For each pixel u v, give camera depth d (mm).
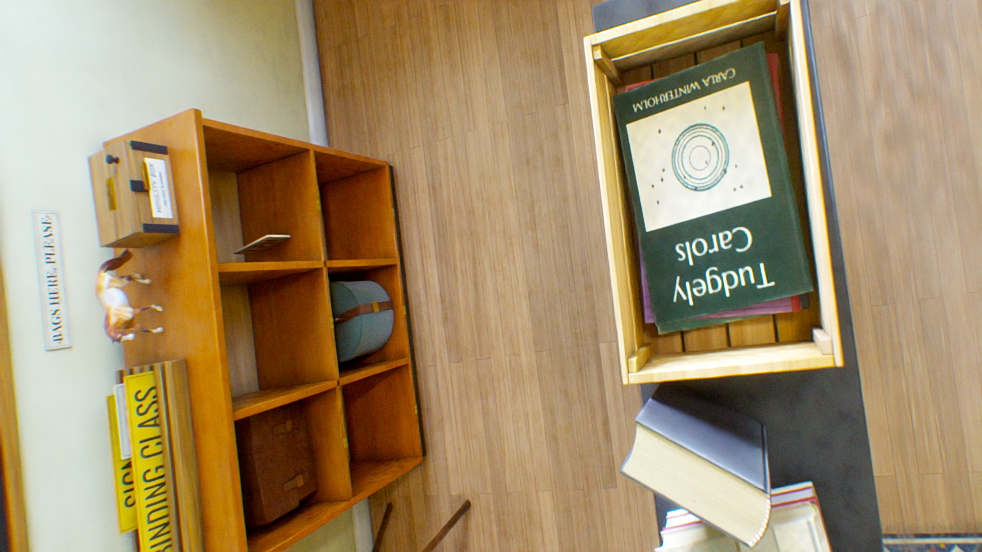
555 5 2082
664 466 644
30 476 1349
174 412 1428
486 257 2194
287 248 1894
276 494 1694
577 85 2057
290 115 2287
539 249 2117
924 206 1691
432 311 2280
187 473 1436
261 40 2194
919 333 1700
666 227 798
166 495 1450
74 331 1474
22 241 1393
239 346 1896
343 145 2420
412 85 2298
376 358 2268
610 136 809
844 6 1757
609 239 753
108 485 1503
